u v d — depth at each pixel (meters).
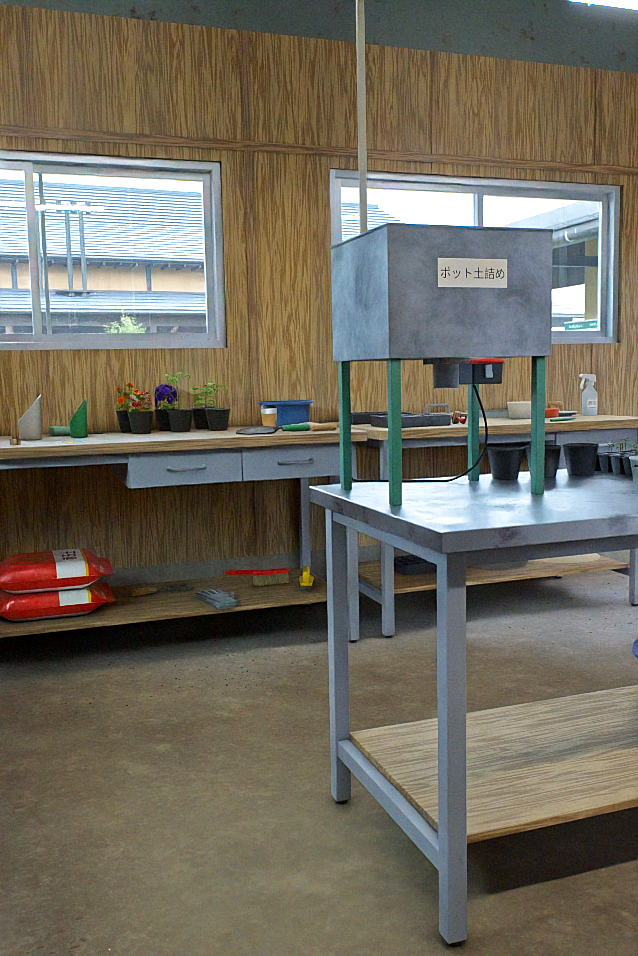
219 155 3.791
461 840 1.615
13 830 2.103
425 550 1.632
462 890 1.627
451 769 1.592
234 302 3.879
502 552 1.592
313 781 2.321
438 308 1.774
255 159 3.844
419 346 1.769
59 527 3.731
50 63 3.532
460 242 1.775
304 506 4.008
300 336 3.995
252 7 3.773
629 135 4.459
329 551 2.122
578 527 1.581
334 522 2.104
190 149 3.748
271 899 1.802
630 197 4.499
